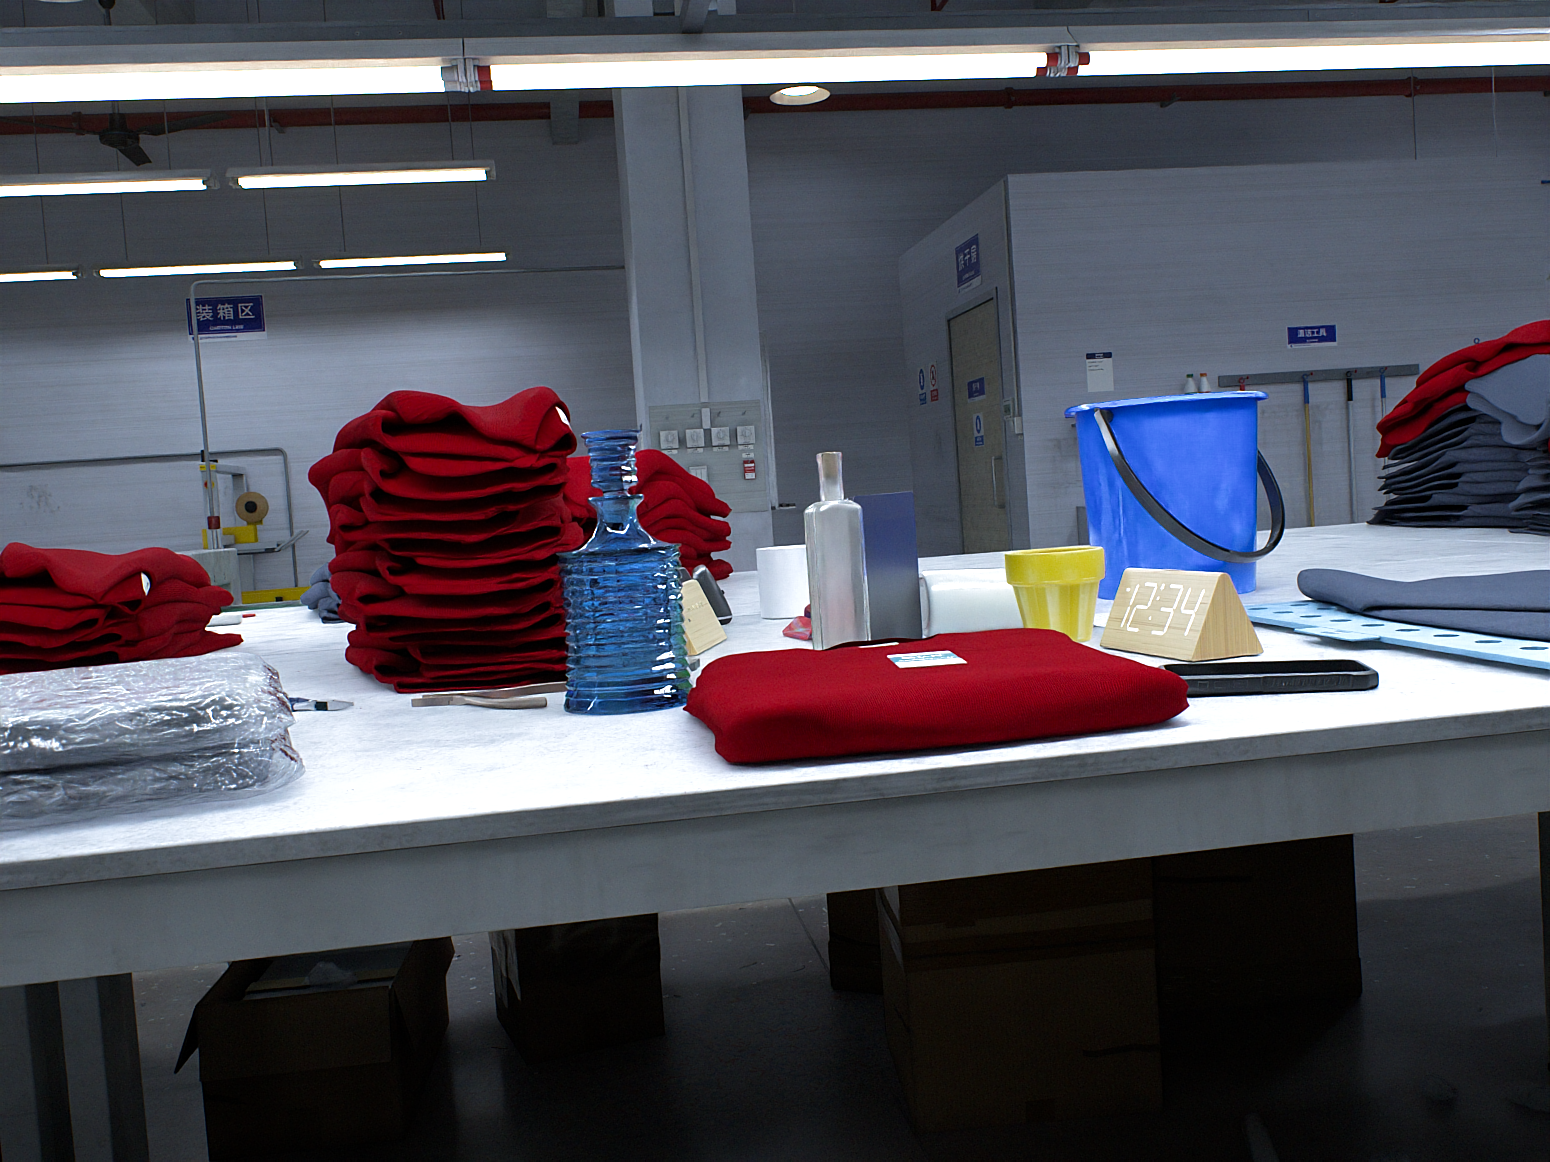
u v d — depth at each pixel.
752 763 0.915
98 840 0.820
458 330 9.473
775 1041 2.747
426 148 9.392
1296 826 0.924
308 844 0.810
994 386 7.967
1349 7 3.000
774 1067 2.622
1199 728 0.928
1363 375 7.786
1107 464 1.867
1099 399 7.578
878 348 9.923
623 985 2.789
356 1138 2.417
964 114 9.949
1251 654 1.254
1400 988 2.794
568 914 0.852
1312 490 7.712
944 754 0.900
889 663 1.061
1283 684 1.039
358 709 1.319
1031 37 2.851
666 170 6.875
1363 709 0.956
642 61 2.804
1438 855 3.690
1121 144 10.136
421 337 9.437
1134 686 0.934
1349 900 2.755
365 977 2.619
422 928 0.839
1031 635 1.197
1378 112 10.432
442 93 9.394
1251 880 2.747
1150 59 2.924
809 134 9.785
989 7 9.945
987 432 8.164
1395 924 3.174
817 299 9.841
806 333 9.839
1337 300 7.767
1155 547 1.838
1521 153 10.625
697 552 2.897
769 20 2.812
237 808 0.886
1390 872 3.570
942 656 1.076
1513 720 0.925
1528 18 3.044
